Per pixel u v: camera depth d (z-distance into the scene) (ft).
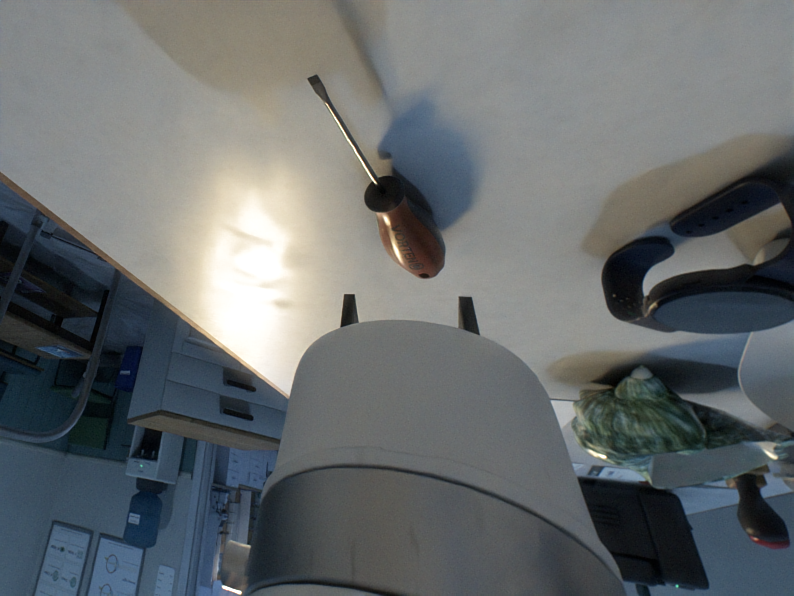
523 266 0.832
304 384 0.440
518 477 0.307
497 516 0.254
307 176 0.716
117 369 14.737
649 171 0.592
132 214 0.907
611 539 2.422
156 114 0.654
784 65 0.449
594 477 2.505
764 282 0.538
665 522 2.363
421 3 0.456
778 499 7.088
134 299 10.326
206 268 1.062
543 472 0.317
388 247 0.718
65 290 10.578
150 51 0.561
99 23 0.539
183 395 6.771
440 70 0.517
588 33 0.454
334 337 0.461
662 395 1.071
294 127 0.630
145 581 10.938
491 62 0.498
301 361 0.482
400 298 1.027
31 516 12.631
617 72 0.484
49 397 13.682
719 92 0.484
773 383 0.783
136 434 11.860
